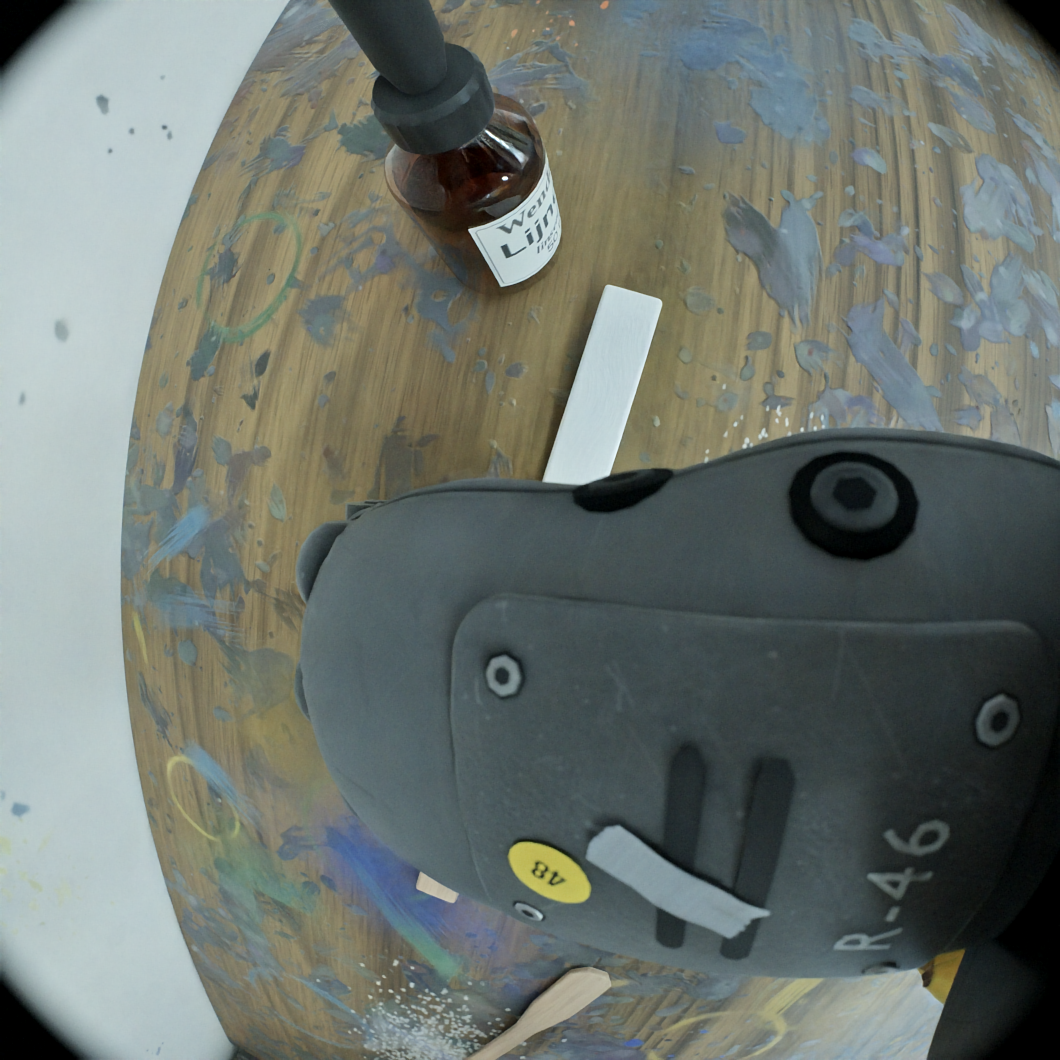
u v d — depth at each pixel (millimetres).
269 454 163
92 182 115
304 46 149
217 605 172
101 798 171
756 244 133
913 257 124
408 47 53
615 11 129
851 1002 147
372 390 155
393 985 182
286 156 154
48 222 104
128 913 174
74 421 148
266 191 156
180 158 152
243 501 166
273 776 176
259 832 182
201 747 182
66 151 96
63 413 141
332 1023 197
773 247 132
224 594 171
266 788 178
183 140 148
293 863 181
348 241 153
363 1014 190
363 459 157
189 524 172
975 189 115
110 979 142
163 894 208
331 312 155
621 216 139
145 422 173
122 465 180
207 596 173
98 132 105
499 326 148
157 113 127
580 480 143
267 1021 211
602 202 139
